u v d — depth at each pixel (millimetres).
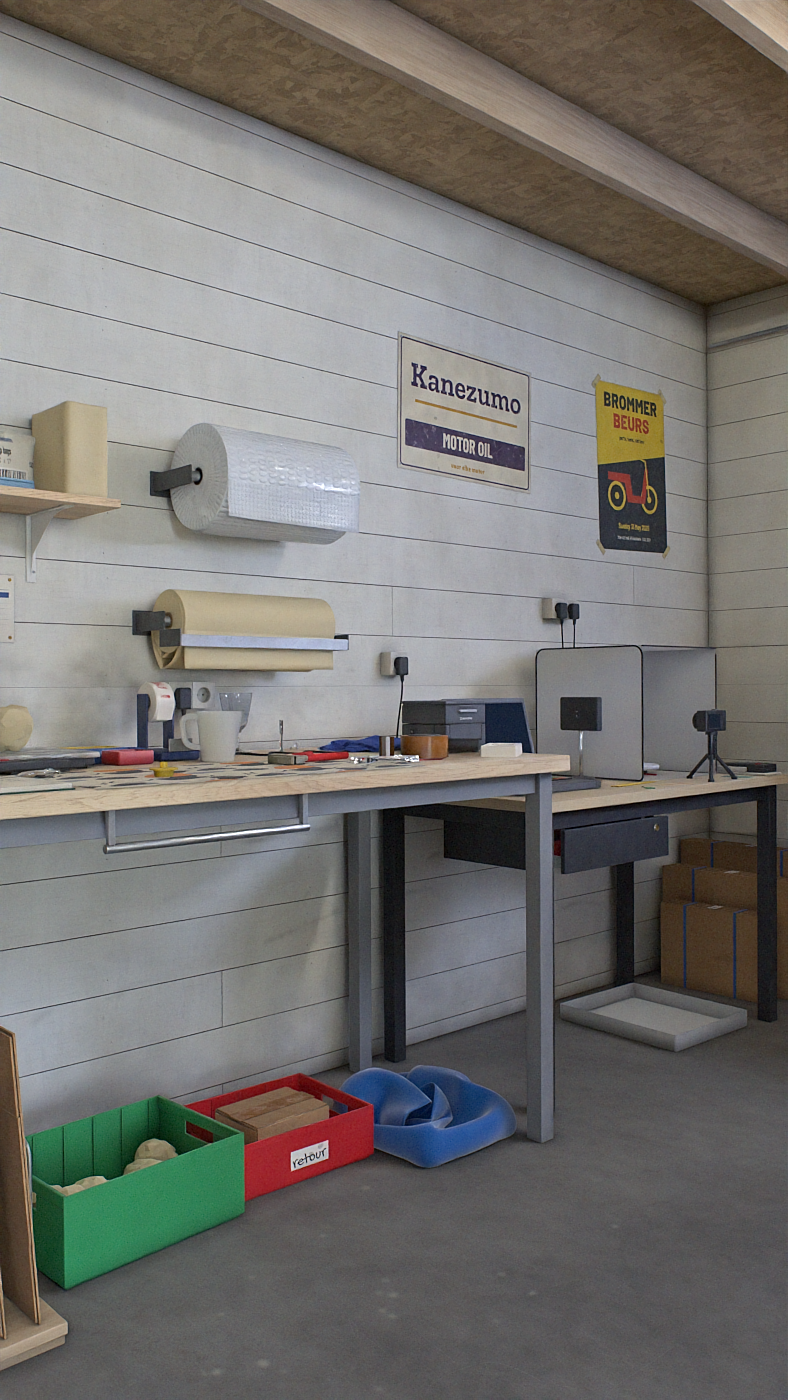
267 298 2933
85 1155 2300
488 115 2632
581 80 2736
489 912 3516
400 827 3149
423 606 3320
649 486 4110
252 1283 1972
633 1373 1704
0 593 2439
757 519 4223
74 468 2346
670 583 4203
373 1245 2105
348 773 2137
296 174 2998
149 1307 1896
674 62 2657
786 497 4136
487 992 3509
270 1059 2936
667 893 4078
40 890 2503
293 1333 1817
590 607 3870
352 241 3133
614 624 3964
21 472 2372
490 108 2631
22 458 2374
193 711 2777
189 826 1946
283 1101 2518
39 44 2502
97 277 2600
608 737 3335
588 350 3865
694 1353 1754
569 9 2446
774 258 3541
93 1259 1980
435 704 2683
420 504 3312
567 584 3784
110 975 2620
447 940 3387
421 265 3317
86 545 2581
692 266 3958
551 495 3727
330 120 2924
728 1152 2515
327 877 3068
